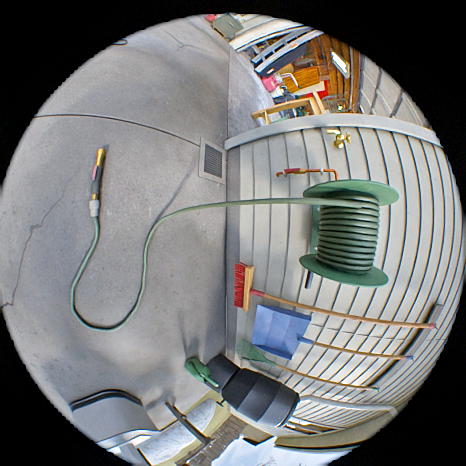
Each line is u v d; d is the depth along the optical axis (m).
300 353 0.654
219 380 0.771
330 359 0.498
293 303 0.595
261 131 0.565
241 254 0.873
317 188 0.256
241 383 0.702
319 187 0.246
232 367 0.917
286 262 0.685
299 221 0.598
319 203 0.242
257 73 0.911
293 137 0.493
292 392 0.551
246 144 0.688
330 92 1.496
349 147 0.319
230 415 3.044
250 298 0.799
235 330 1.041
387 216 0.282
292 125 0.443
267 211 0.708
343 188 0.206
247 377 0.764
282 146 0.553
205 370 0.665
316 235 0.532
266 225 0.728
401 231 0.233
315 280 0.582
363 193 0.184
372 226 0.181
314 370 0.567
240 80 0.683
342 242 0.238
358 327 0.399
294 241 0.633
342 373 0.408
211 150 0.667
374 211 0.172
